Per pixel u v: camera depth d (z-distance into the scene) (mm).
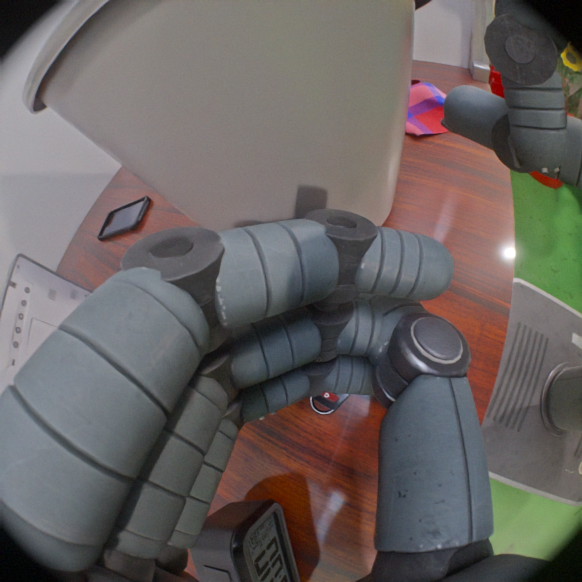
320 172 123
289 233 70
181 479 52
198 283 53
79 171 453
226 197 131
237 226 164
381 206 192
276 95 76
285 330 91
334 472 166
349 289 84
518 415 397
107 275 358
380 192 171
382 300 105
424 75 336
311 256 68
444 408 61
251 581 82
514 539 355
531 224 792
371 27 57
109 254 381
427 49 333
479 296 182
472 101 76
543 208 788
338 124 98
